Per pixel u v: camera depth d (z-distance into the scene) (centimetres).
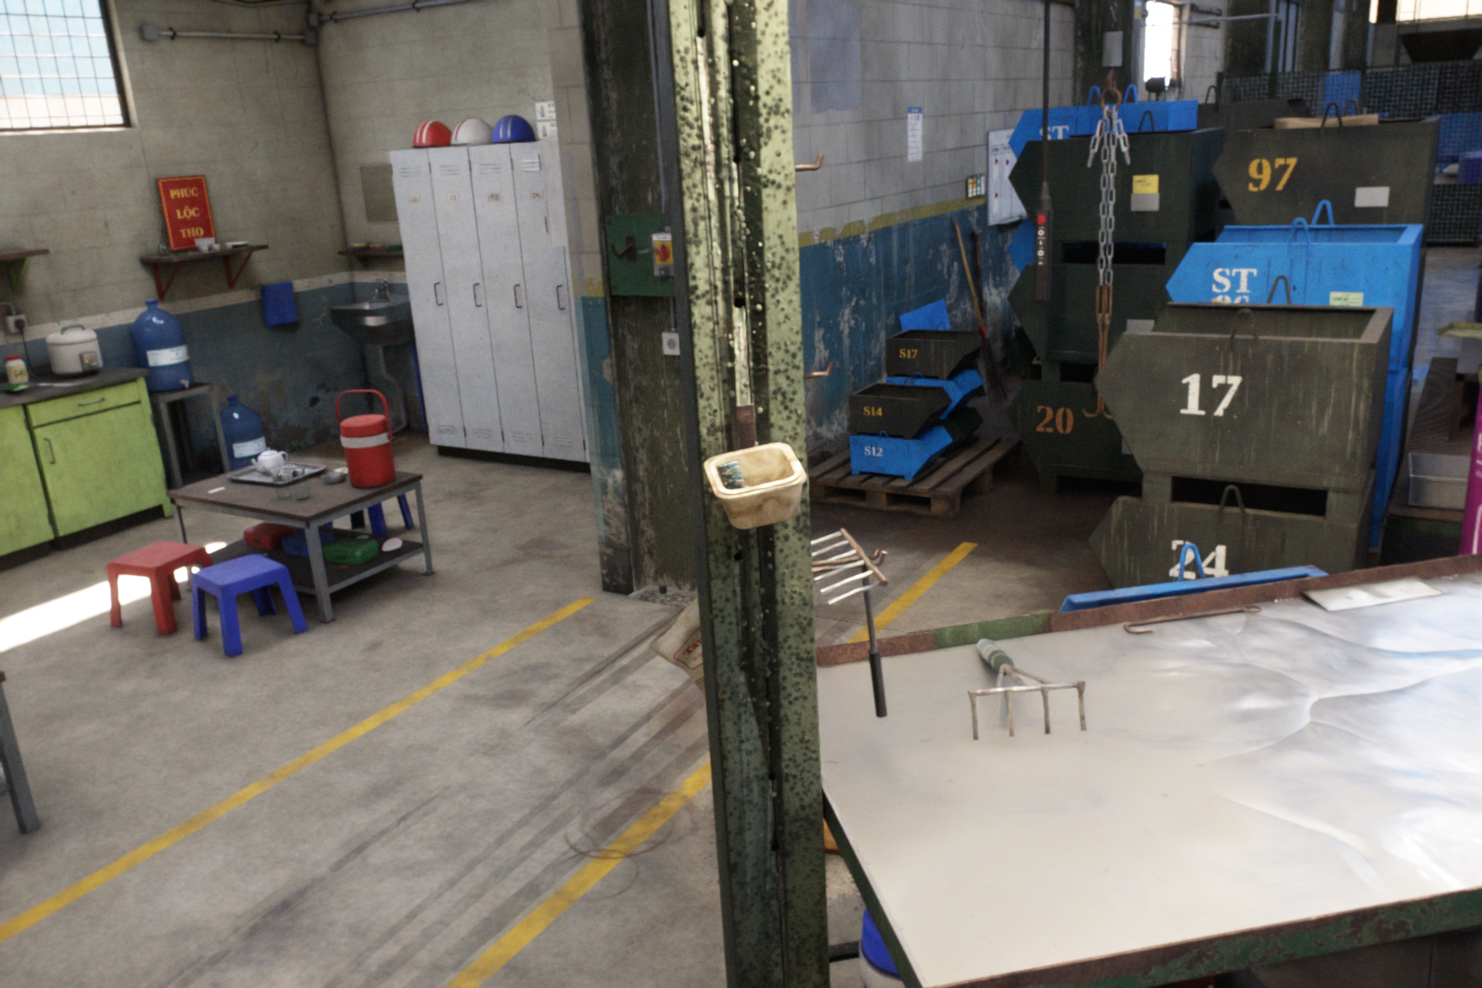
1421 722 193.7
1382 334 366.7
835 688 227.6
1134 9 886.3
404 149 735.6
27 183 611.0
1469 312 658.2
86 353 609.1
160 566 484.0
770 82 149.2
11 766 342.5
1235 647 229.9
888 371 617.4
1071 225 551.6
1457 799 169.9
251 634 482.2
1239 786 178.6
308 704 418.6
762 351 158.9
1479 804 168.1
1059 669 227.1
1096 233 546.2
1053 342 571.5
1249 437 376.2
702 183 151.4
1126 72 910.1
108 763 386.3
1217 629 239.6
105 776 378.3
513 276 659.1
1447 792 172.0
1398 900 142.0
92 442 604.3
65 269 632.0
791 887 183.7
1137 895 154.2
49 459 586.9
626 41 436.1
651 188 448.6
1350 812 169.1
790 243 155.4
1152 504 398.1
